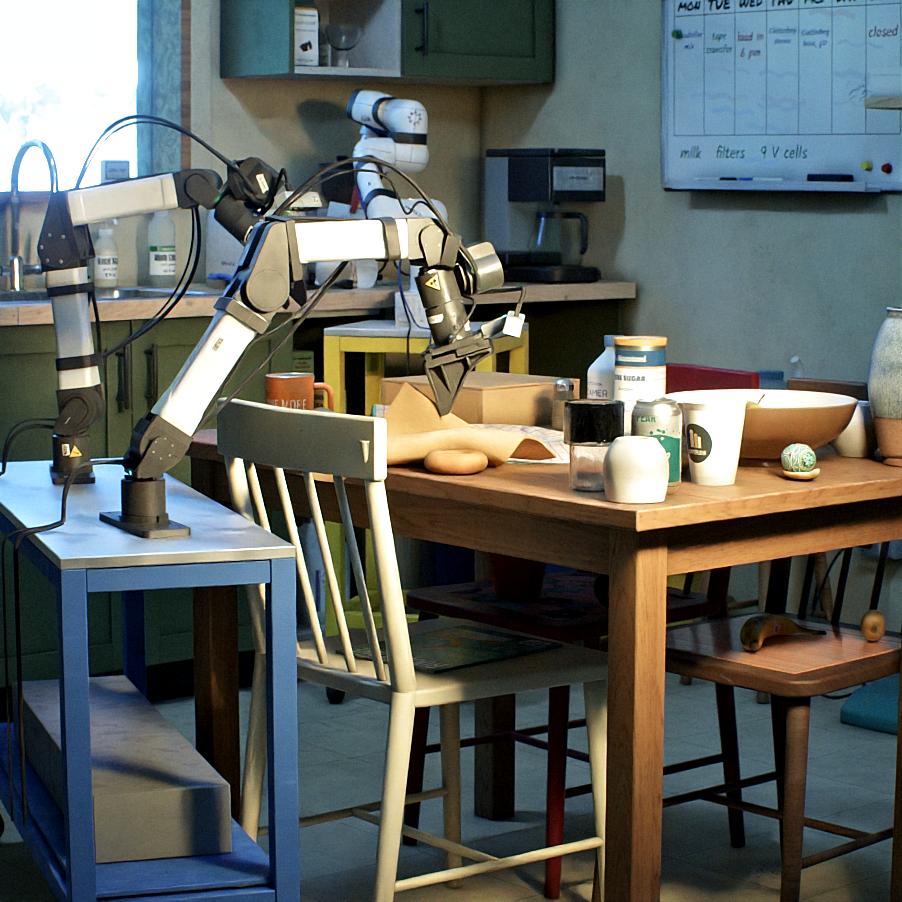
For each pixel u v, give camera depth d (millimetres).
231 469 3328
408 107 5092
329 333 4941
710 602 3810
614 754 2946
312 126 5835
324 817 3504
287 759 3008
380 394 5240
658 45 5644
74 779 2911
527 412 3784
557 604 3778
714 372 3898
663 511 2842
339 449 3085
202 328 4950
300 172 5826
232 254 5426
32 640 4756
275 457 3182
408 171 5128
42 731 3472
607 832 2967
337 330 4935
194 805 3120
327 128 5867
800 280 5348
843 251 5237
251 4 5505
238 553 2951
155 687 5044
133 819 3092
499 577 3813
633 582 2894
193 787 3118
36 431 4715
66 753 2904
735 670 3267
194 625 3700
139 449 3090
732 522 3010
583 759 3888
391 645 3111
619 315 5786
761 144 5390
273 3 5434
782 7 5298
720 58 5469
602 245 5863
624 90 5752
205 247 5661
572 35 5883
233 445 3295
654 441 2879
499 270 3247
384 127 5203
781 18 5304
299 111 5804
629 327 5810
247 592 3373
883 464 3287
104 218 3602
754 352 5482
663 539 2911
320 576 5326
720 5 5452
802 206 5323
